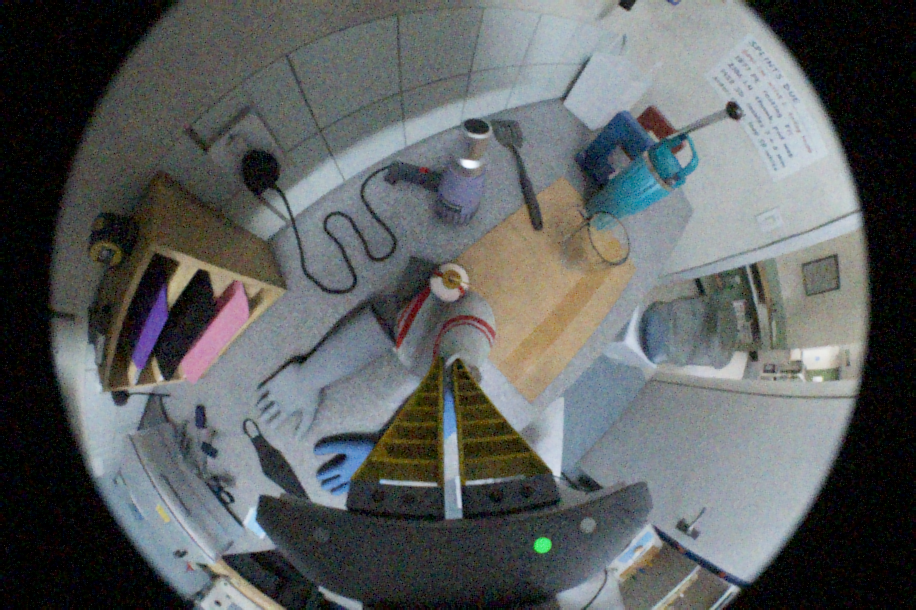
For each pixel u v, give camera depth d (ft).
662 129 1.287
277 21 0.232
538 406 1.328
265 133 0.589
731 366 5.495
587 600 0.324
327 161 1.109
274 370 1.152
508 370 1.324
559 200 1.542
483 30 0.740
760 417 1.200
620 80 1.116
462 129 0.738
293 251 1.275
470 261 1.388
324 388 1.188
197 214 0.558
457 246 1.408
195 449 0.864
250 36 0.213
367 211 1.371
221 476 0.882
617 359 4.091
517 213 1.477
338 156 1.135
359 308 1.285
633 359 3.545
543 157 1.610
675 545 1.417
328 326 1.246
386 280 1.327
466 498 0.207
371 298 1.302
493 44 0.873
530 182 1.475
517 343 1.353
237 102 0.416
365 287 1.306
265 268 1.067
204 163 0.494
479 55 0.934
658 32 0.699
